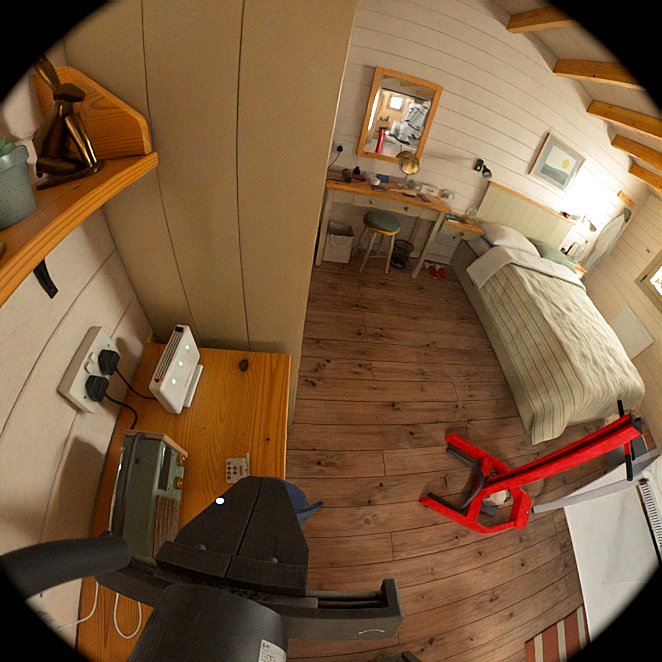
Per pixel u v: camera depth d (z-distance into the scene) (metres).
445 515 1.115
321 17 0.194
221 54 0.222
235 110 0.291
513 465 1.367
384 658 0.627
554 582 0.858
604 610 0.552
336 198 1.810
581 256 2.509
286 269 0.537
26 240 0.124
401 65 1.272
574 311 1.652
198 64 0.227
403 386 1.646
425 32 1.052
